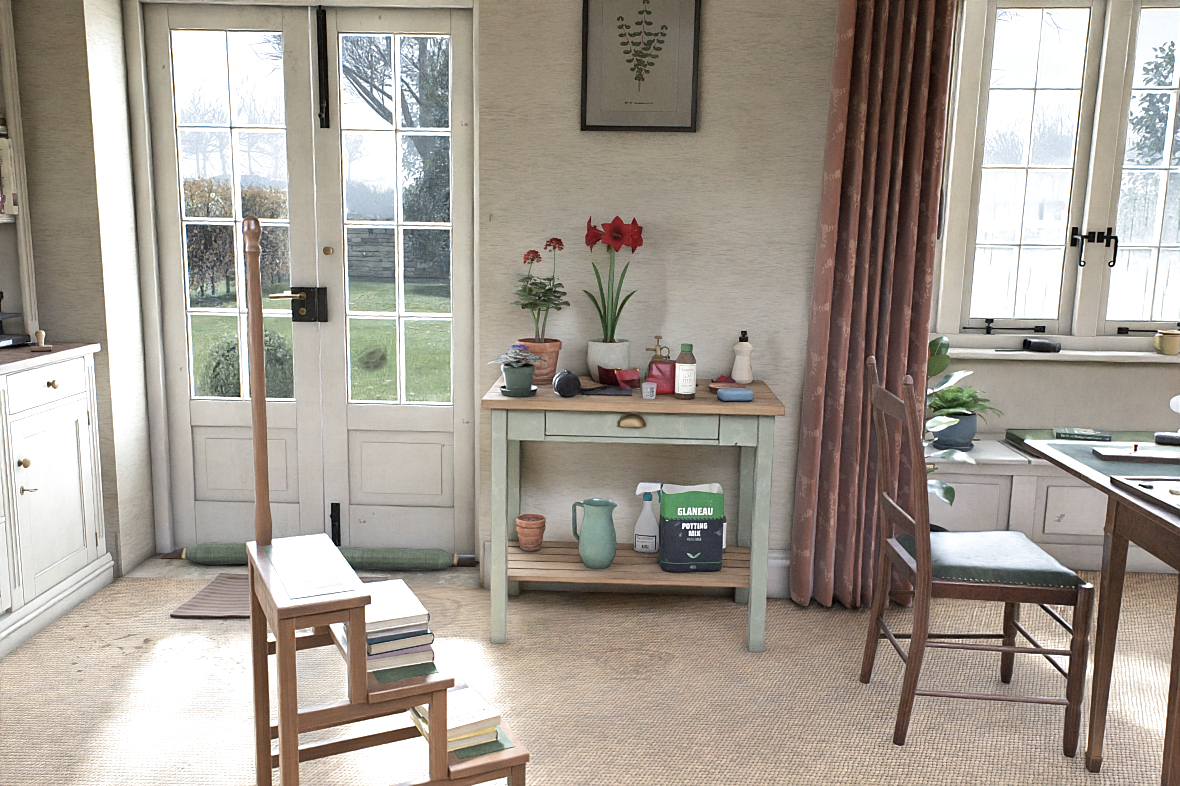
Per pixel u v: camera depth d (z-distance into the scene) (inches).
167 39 144.83
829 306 129.66
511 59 132.02
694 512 126.30
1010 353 165.27
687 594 142.68
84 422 137.11
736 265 135.38
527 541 134.06
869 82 127.08
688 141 132.89
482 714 87.15
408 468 154.55
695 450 139.91
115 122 141.47
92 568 139.32
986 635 116.35
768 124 132.13
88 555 139.05
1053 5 162.14
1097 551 155.58
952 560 102.60
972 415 155.70
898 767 98.67
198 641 124.59
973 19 161.24
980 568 100.98
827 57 130.45
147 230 148.00
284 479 155.62
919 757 100.61
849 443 135.13
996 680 117.93
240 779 94.66
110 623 129.81
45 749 99.65
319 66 144.44
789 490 140.34
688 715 108.01
